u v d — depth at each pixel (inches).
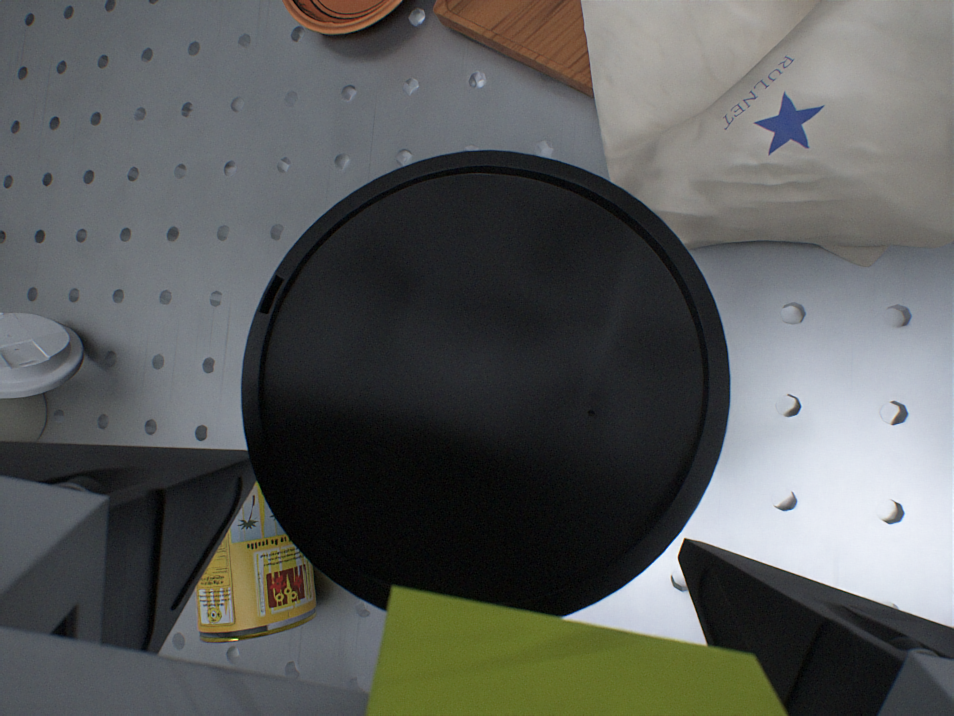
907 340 13.63
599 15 15.55
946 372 13.34
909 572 13.24
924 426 13.39
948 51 10.59
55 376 19.90
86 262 21.90
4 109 24.05
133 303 21.02
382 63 18.65
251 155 19.95
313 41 19.55
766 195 12.02
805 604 3.78
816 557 13.83
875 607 4.14
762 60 12.09
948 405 13.28
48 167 22.96
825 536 13.81
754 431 14.46
